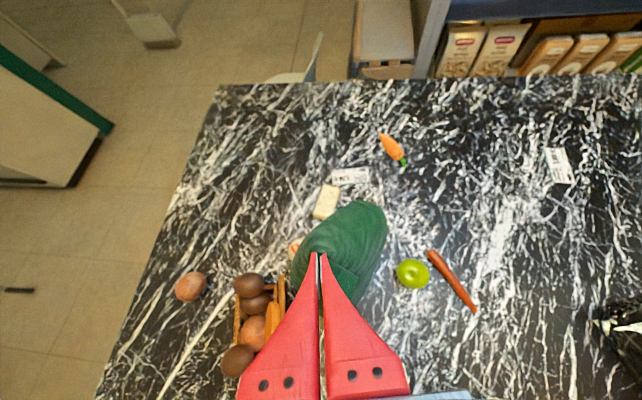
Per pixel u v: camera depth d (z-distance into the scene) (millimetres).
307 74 1055
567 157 669
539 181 649
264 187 742
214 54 2459
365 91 864
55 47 2891
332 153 766
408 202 667
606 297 523
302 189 724
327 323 117
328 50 2277
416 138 754
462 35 946
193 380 546
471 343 516
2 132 1475
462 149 718
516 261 573
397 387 90
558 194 629
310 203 701
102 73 2547
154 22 2372
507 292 548
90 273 1588
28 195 1941
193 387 540
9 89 1496
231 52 2440
